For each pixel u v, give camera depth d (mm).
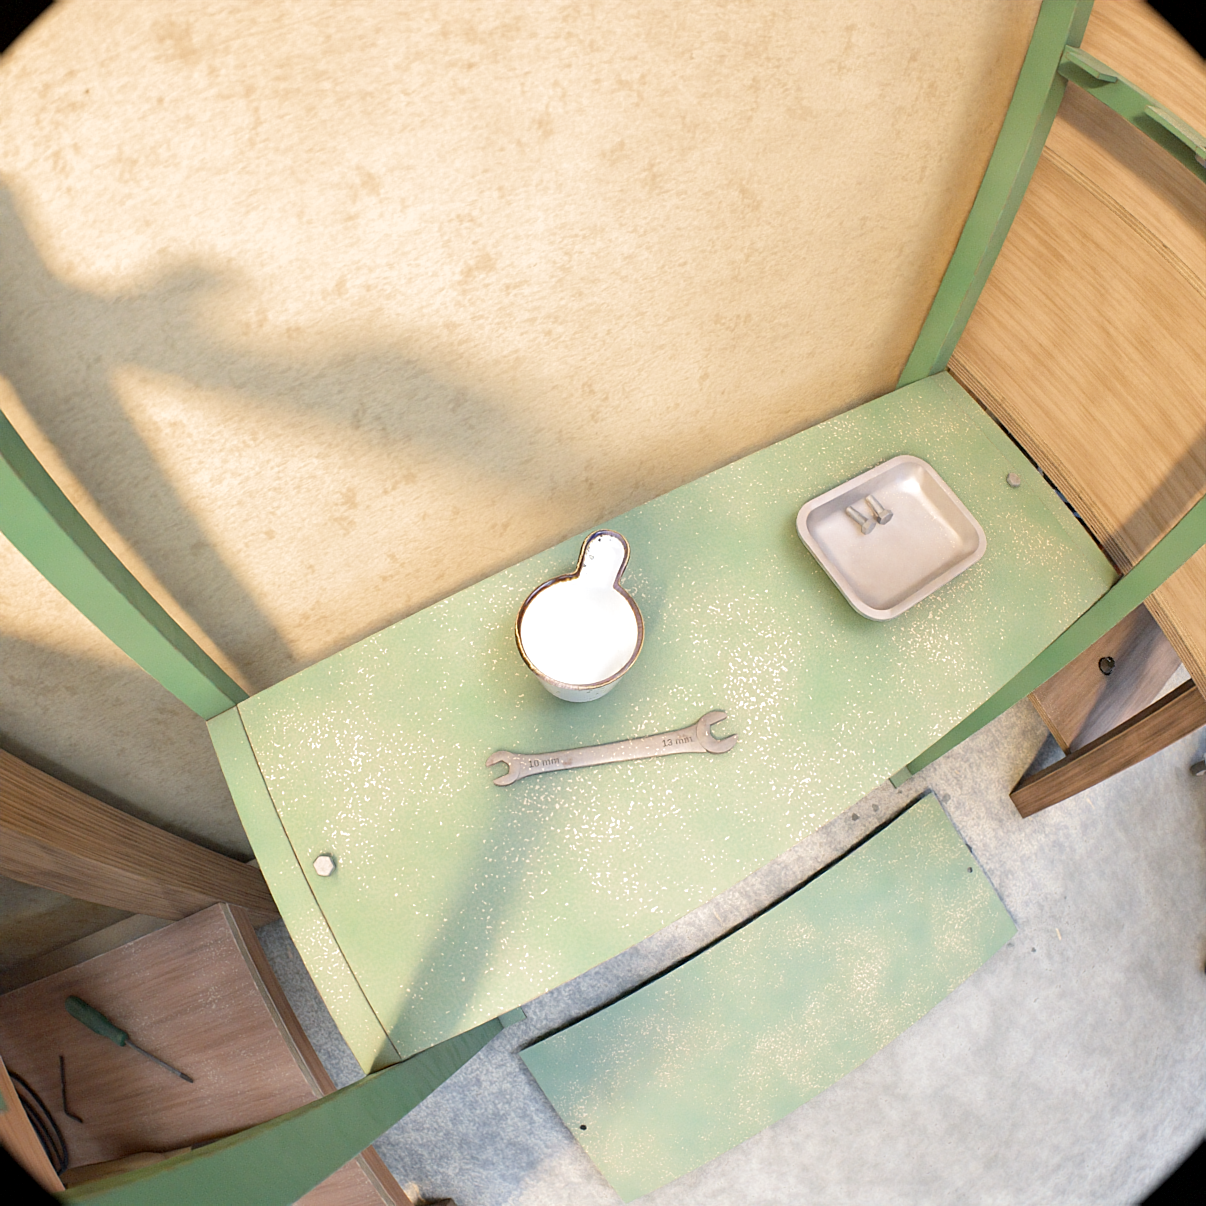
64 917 760
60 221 217
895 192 501
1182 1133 684
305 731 491
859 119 413
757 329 577
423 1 230
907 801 1024
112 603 346
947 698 516
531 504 620
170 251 269
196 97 213
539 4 257
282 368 369
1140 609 1033
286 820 460
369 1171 596
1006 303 649
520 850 461
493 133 315
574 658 518
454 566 634
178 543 424
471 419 494
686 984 877
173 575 443
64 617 402
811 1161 768
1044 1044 827
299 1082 630
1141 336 509
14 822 388
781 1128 797
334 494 478
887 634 539
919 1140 771
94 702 487
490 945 431
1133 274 482
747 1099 798
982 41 374
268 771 475
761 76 351
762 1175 760
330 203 302
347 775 478
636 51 304
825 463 612
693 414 636
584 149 350
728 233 463
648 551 565
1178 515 555
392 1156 759
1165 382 507
